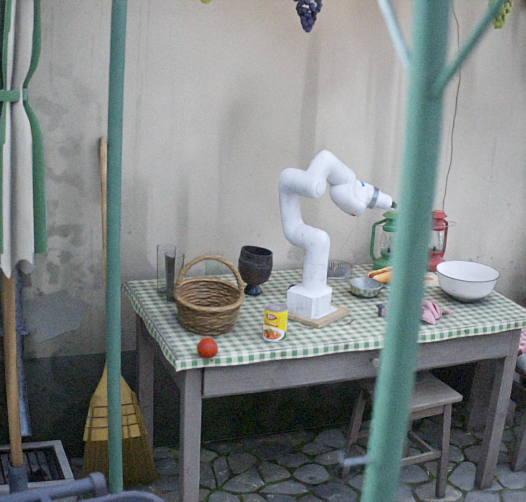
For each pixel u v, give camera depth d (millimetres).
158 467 3469
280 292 3292
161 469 3456
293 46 3331
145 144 3241
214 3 3177
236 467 3508
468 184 3786
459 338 3090
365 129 3536
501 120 3756
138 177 3267
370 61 3460
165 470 3451
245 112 3341
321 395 3826
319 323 2979
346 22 3377
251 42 3269
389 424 1189
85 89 3104
